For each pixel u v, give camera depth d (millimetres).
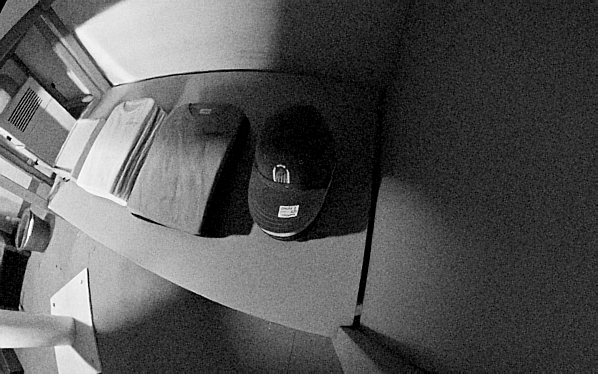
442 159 180
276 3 449
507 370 63
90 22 403
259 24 516
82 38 456
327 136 373
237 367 549
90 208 499
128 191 487
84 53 504
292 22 501
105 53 563
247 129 533
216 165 436
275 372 548
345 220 477
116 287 609
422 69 251
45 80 619
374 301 344
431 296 161
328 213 483
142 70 686
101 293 597
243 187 505
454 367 103
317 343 576
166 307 598
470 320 103
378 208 461
